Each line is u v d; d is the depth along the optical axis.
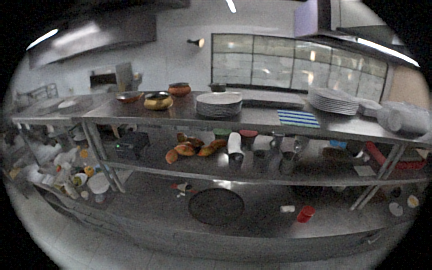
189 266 1.363
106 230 1.352
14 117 0.961
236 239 0.973
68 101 0.938
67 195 1.108
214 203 1.175
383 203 1.021
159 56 2.618
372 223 0.879
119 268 1.221
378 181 0.825
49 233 1.355
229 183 1.358
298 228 0.963
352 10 0.735
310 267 1.260
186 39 2.409
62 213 1.536
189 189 1.268
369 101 0.997
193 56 2.572
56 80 3.035
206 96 0.845
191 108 0.882
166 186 1.313
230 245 1.051
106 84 2.603
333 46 2.105
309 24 1.469
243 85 2.759
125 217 1.020
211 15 2.126
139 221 1.006
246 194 1.255
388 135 0.673
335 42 1.979
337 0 0.862
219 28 2.251
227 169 0.983
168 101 0.839
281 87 2.703
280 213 1.087
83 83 3.038
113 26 1.611
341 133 0.694
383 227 0.817
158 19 2.214
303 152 1.125
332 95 0.908
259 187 1.316
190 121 0.766
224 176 0.933
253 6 1.954
